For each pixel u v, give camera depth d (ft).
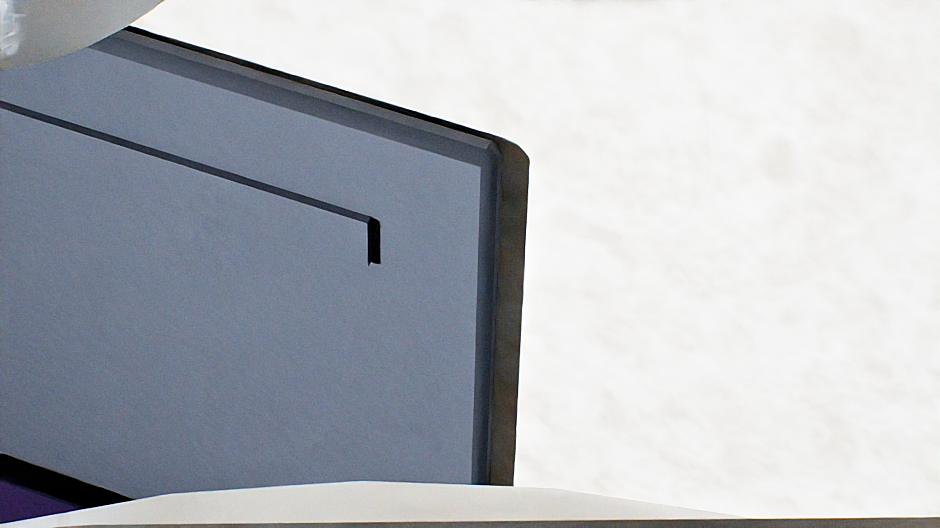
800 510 0.664
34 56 0.483
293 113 0.620
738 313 0.621
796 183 0.582
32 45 0.473
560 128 0.600
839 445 0.640
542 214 0.624
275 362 0.695
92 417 0.750
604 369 0.656
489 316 0.648
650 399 0.657
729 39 0.559
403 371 0.674
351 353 0.678
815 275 0.601
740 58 0.562
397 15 0.596
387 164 0.619
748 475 0.663
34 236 0.698
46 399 0.754
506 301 0.653
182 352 0.709
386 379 0.680
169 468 0.753
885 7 0.536
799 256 0.598
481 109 0.607
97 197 0.675
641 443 0.671
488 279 0.638
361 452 0.708
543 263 0.637
